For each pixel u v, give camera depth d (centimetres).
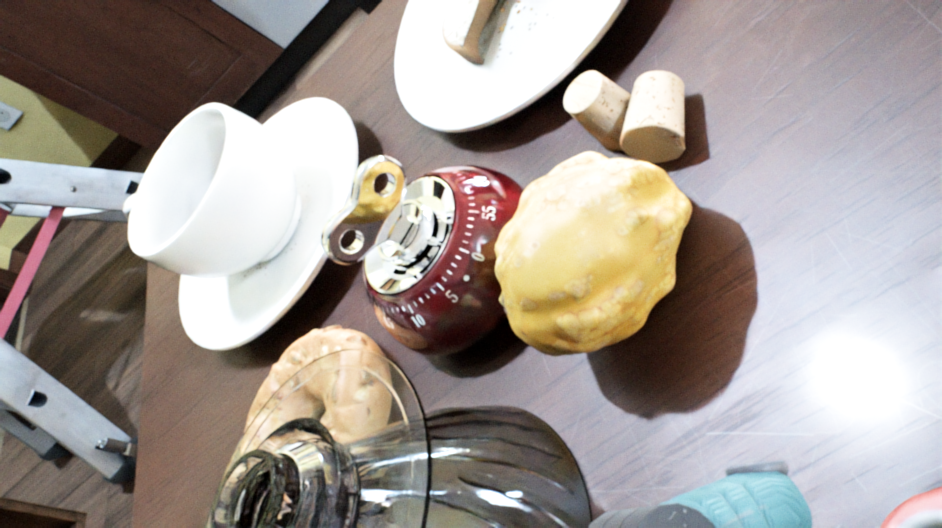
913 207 28.3
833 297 28.8
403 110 51.2
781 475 15.2
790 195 31.4
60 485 239.0
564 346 30.6
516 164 42.3
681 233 32.8
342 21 236.9
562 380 35.0
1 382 193.9
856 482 26.2
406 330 37.8
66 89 228.7
